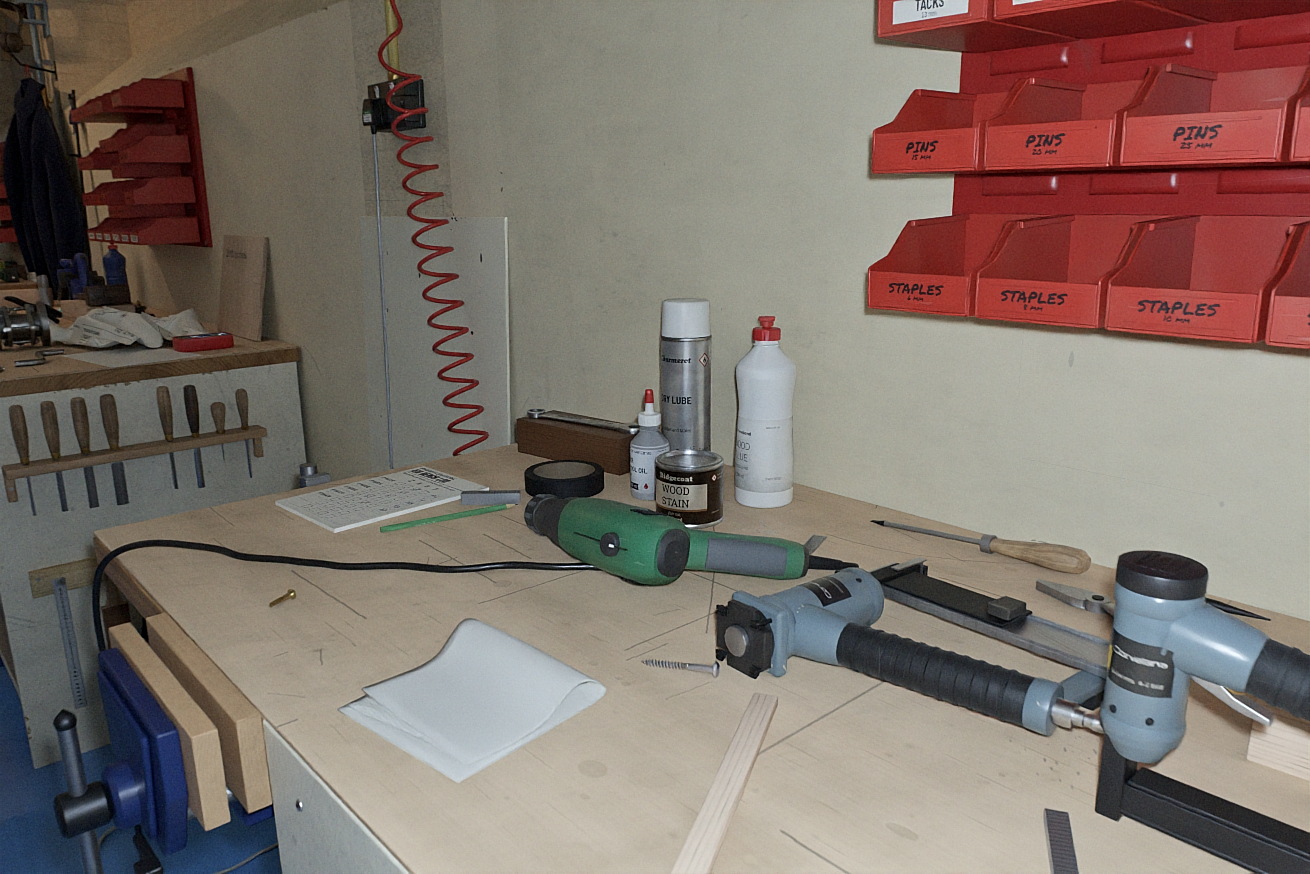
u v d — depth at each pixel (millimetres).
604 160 1386
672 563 832
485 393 1712
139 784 699
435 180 1753
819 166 1102
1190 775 584
